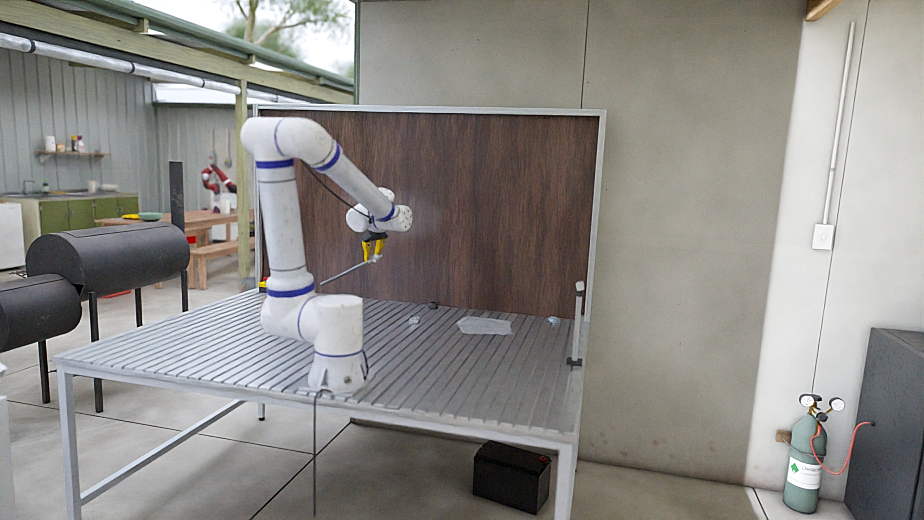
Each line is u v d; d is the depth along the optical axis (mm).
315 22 32872
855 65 2556
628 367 2995
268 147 1765
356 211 2233
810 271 2719
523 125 2852
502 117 2871
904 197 2582
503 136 2884
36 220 7514
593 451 3106
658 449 3017
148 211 10184
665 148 2799
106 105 9179
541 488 2635
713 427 2932
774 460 2882
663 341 2932
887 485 2400
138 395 3721
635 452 3050
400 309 2983
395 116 3007
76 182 8770
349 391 1868
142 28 4695
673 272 2872
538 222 2902
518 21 2883
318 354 1880
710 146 2748
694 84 2727
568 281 2907
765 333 2807
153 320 5387
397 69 3071
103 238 3483
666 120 2779
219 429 3307
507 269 2976
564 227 2874
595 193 2784
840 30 2551
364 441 3236
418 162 3012
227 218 7743
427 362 2232
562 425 1741
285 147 1735
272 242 1867
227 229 8905
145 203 10109
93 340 3380
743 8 2632
